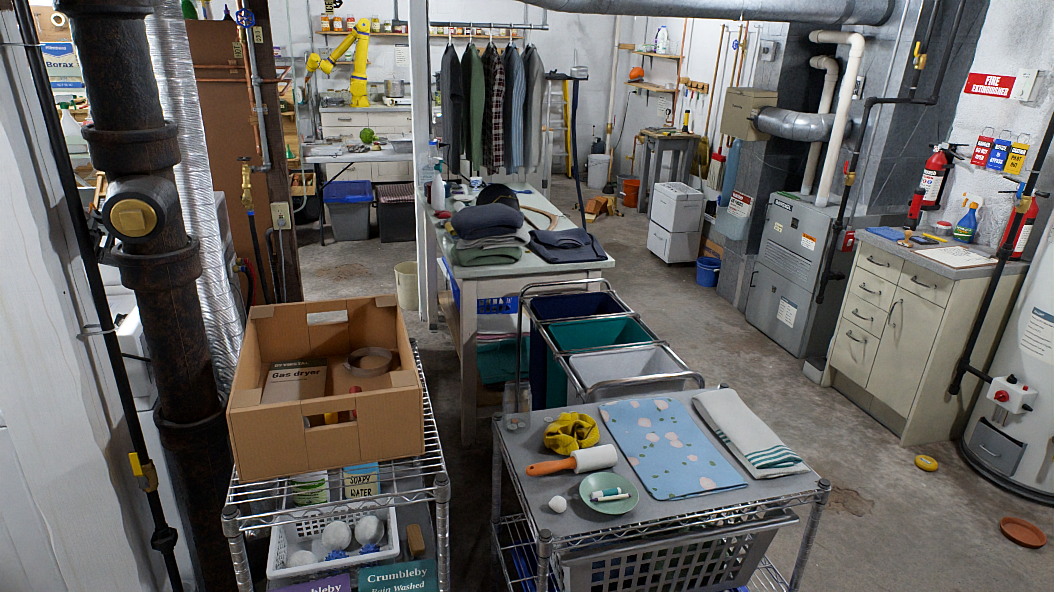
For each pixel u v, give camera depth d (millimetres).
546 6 2533
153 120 1132
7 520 1573
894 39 3120
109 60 1055
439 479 1204
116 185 1106
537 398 2448
